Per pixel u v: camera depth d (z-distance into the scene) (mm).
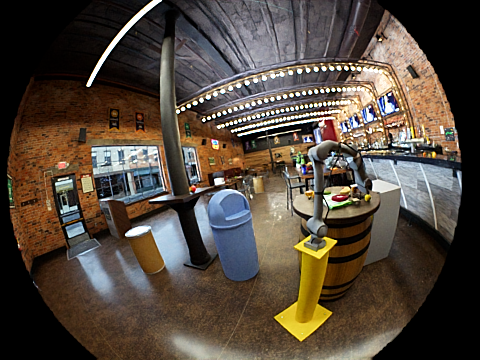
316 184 560
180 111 7674
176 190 1664
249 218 1384
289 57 4271
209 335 630
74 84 1719
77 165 2456
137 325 574
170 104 1597
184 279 1442
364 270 817
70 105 1864
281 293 1029
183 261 1869
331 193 1009
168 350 389
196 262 1718
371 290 533
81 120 2456
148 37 1945
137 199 4771
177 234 2951
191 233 1719
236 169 12749
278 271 1376
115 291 970
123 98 4064
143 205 4876
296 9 1594
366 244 599
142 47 2383
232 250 1306
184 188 1706
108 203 2620
